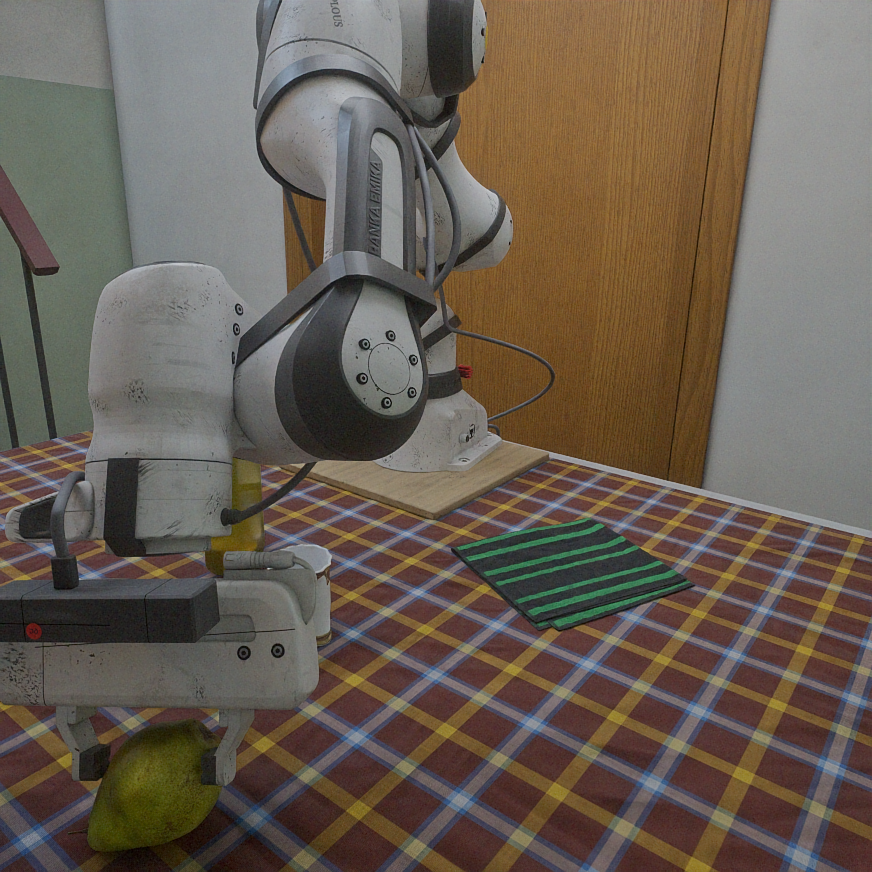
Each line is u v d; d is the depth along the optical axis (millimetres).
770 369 1103
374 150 486
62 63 1807
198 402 443
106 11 1859
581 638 676
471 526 902
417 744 541
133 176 1961
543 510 953
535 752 536
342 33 535
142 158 1918
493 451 1132
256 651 424
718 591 763
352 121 483
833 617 719
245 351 482
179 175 1842
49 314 1905
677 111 1202
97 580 407
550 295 1424
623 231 1305
